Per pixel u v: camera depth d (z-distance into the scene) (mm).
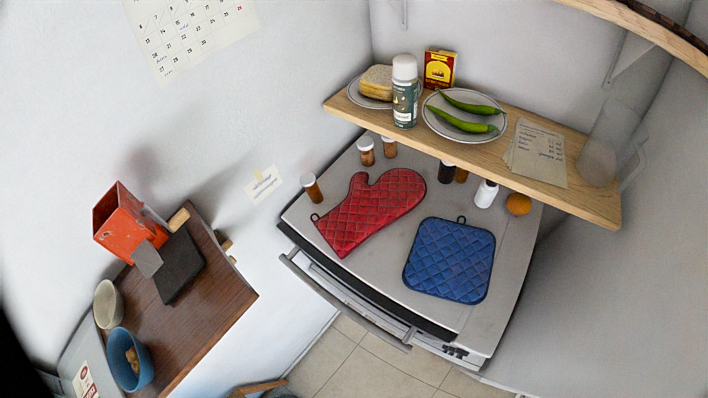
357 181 614
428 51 533
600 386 108
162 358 127
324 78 569
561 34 374
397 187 595
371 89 544
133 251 163
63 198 109
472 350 323
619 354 124
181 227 280
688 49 103
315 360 1048
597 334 199
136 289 191
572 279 392
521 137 456
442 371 982
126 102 203
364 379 966
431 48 547
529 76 475
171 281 211
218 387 444
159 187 283
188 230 292
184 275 223
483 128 442
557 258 537
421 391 890
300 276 480
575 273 394
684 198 149
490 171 402
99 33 131
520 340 439
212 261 259
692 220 119
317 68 536
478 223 533
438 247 488
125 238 153
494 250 469
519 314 561
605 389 96
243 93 393
